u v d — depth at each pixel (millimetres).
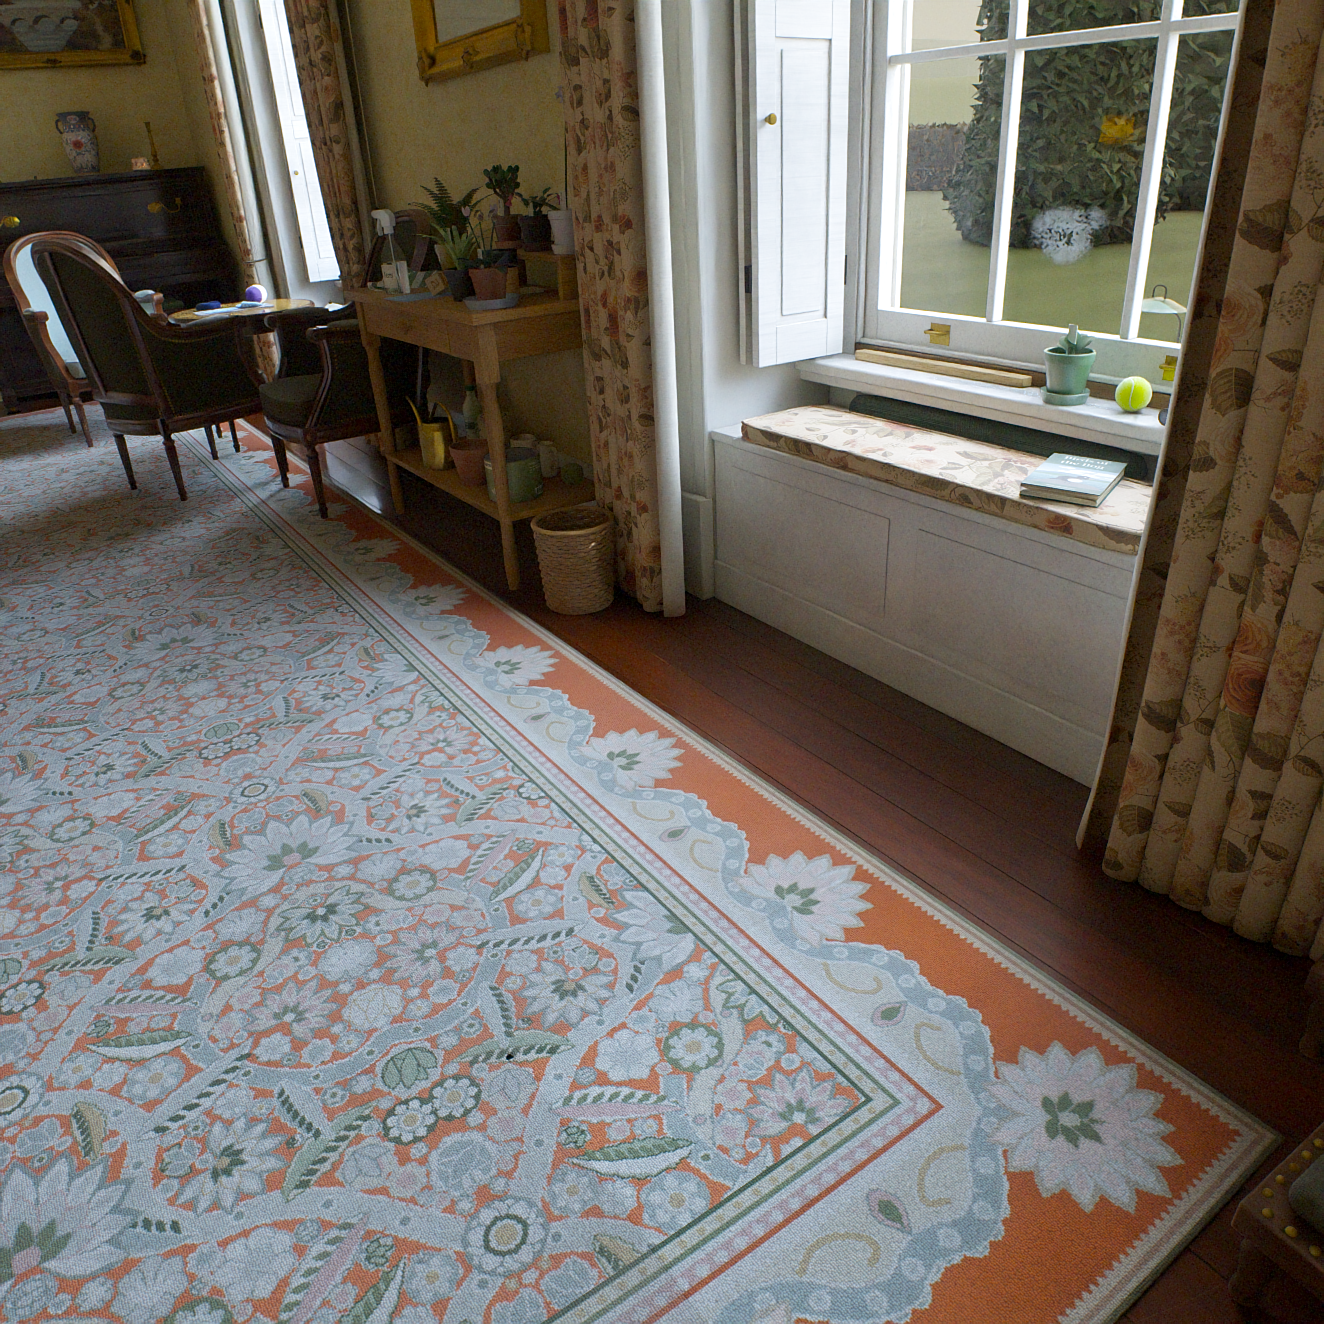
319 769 1963
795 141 2154
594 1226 1082
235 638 2551
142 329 3368
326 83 3456
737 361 2399
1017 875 1582
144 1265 1054
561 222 2454
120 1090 1272
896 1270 1019
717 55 2068
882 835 1695
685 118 2131
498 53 2598
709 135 2129
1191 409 1295
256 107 4736
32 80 5502
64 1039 1354
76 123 5511
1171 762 1417
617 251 2205
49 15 5394
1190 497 1256
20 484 4099
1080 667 1728
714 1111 1212
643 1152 1165
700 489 2529
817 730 2012
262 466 4102
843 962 1427
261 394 3484
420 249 3286
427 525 3302
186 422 3598
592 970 1437
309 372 3672
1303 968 1362
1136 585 1380
